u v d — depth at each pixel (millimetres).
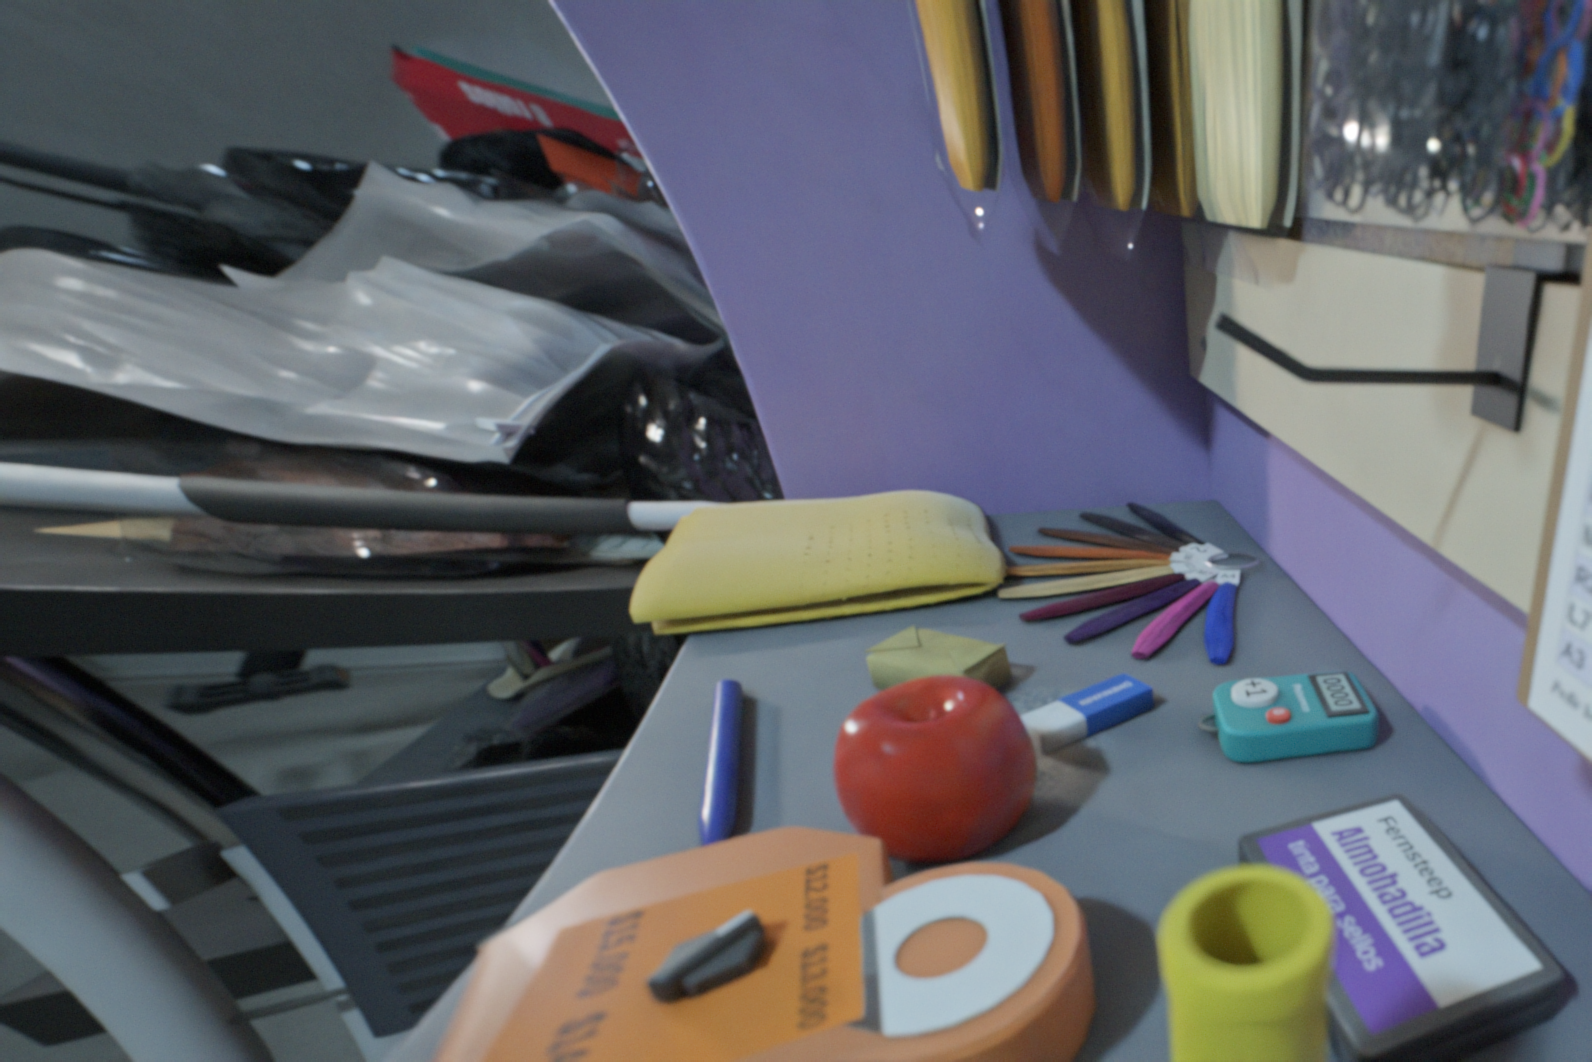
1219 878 168
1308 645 502
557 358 792
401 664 2203
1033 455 691
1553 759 339
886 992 231
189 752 835
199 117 1871
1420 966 269
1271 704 405
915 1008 227
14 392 786
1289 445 506
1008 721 326
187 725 1992
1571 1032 273
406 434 754
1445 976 266
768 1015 224
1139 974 285
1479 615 373
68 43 1840
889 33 558
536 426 847
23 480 691
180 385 762
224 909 880
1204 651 489
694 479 801
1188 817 357
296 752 1916
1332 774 388
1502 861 342
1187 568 584
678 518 765
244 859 788
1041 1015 232
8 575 731
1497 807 373
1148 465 731
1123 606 521
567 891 313
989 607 527
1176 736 410
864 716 308
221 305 778
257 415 762
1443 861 312
